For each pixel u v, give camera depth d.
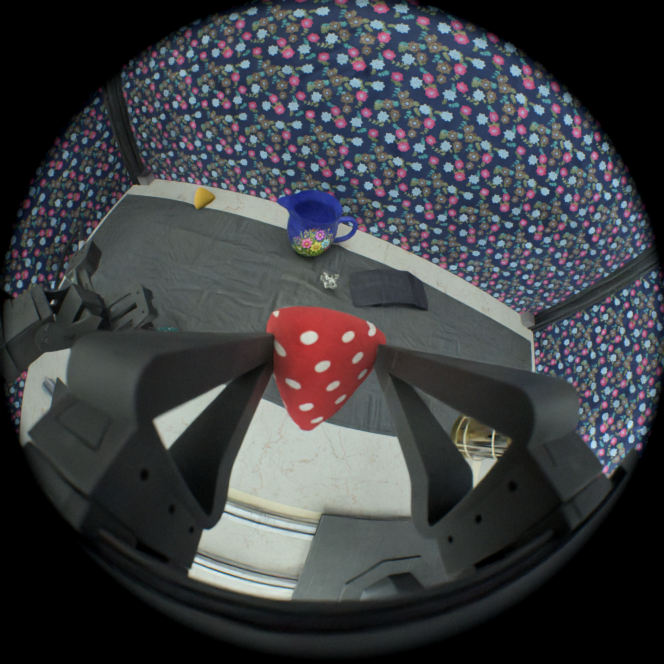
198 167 0.431
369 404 0.401
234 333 0.067
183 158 0.403
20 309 0.055
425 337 0.475
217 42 0.135
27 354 0.062
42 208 0.160
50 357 0.250
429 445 0.058
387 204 0.442
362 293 0.456
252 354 0.064
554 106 0.108
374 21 0.106
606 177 0.132
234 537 0.264
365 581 0.237
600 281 0.316
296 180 0.441
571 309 0.422
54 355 0.256
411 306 0.493
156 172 0.444
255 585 0.209
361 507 0.332
